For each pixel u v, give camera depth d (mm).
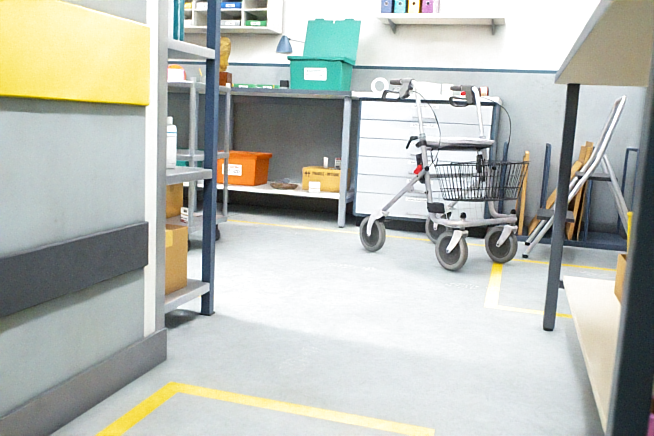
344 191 4265
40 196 1321
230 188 4557
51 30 1289
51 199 1353
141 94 1612
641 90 4281
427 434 1488
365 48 4776
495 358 2003
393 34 4704
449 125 4072
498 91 4544
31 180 1293
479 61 4555
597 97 4364
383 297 2642
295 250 3500
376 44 4749
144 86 1621
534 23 4419
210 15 2140
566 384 1824
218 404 1589
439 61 4634
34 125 1287
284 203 5109
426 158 3245
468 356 2009
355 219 4724
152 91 1683
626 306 750
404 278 2986
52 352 1400
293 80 4351
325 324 2254
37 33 1253
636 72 1691
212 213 2238
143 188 1684
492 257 3457
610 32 1052
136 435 1417
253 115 5101
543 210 3840
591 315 1776
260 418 1526
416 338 2154
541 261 3533
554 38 4394
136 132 1630
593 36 1105
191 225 3203
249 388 1691
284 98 4932
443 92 4133
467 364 1940
